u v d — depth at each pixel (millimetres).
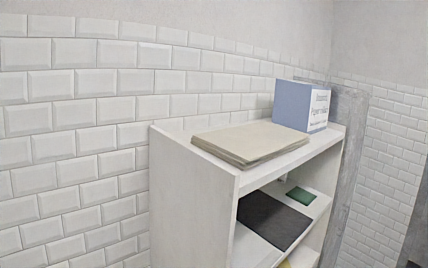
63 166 664
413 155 1530
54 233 666
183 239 741
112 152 780
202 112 1041
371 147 1822
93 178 745
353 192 1918
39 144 599
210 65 1024
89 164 727
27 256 606
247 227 1051
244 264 830
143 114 841
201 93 1017
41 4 533
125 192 842
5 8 472
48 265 660
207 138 791
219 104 1107
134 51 771
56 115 625
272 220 1103
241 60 1161
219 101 1103
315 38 1763
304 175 1498
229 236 578
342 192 1466
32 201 603
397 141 1629
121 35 727
